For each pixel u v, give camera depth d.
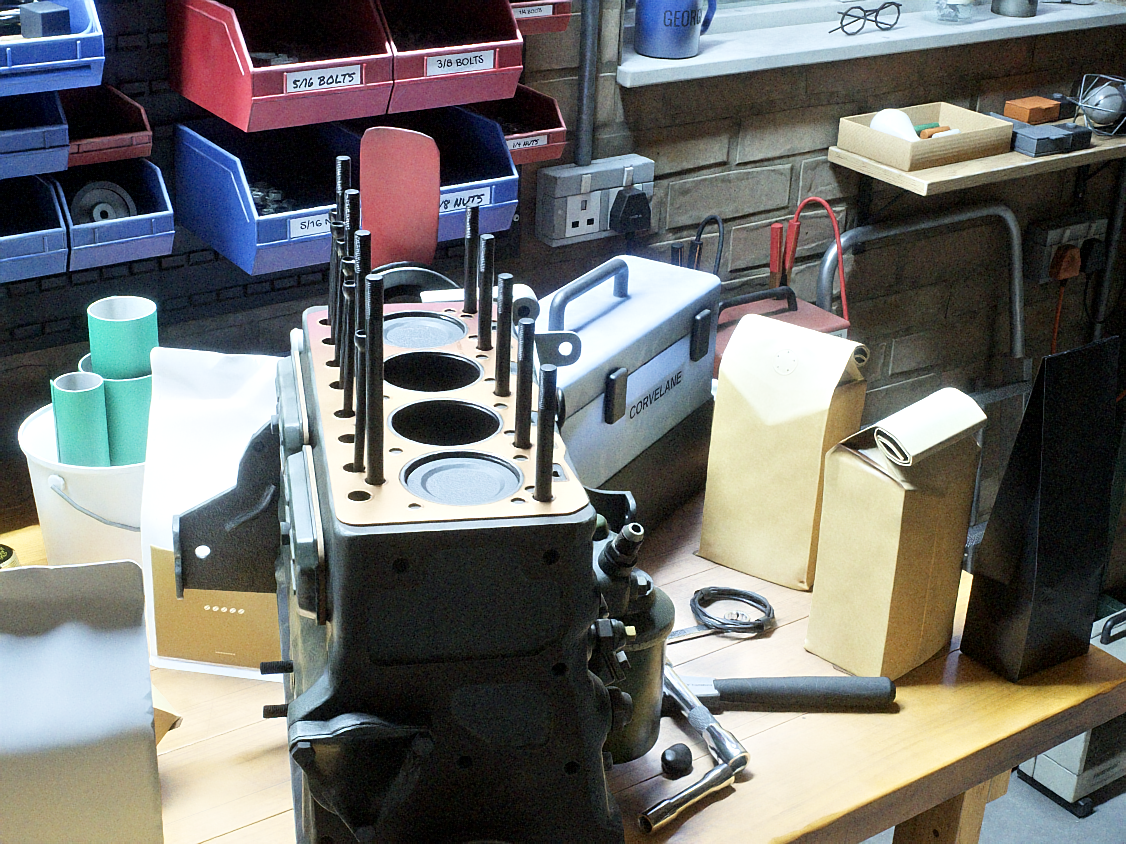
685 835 1.192
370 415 0.889
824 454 1.456
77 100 1.575
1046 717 1.347
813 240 2.268
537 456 0.888
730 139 2.112
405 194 1.229
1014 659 1.376
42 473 1.402
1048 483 1.323
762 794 1.239
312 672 0.941
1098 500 1.368
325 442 0.951
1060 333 2.692
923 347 2.495
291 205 1.641
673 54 2.002
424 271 1.200
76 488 1.392
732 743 1.256
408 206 1.232
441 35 1.647
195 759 1.247
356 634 0.883
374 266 1.251
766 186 2.177
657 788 1.240
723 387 1.489
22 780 0.985
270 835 1.172
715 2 2.050
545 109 1.804
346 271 0.982
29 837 1.001
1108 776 2.650
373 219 1.244
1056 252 2.528
